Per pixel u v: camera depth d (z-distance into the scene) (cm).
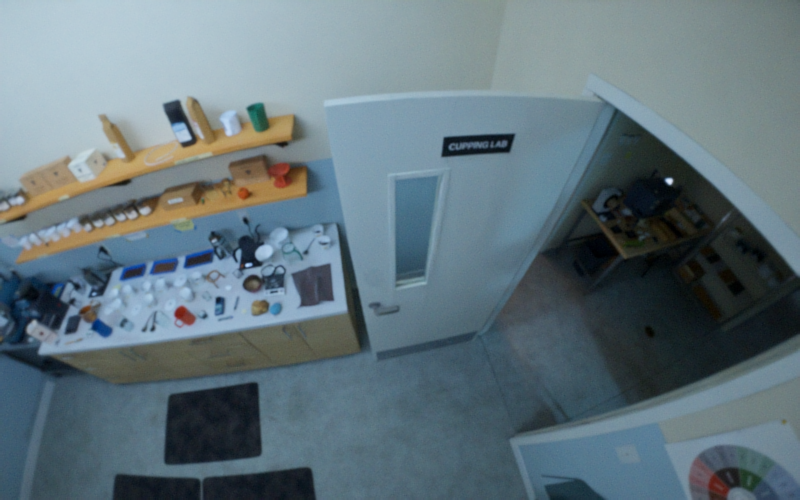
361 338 235.1
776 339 206.8
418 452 179.8
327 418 193.9
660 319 238.3
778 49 25.7
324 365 219.7
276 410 195.5
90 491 133.9
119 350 142.5
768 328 217.3
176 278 155.5
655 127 58.9
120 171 105.1
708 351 210.9
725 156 43.3
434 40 115.5
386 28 107.6
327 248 177.5
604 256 261.5
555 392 202.9
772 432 33.4
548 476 133.6
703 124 46.6
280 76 113.5
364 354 226.3
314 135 141.5
